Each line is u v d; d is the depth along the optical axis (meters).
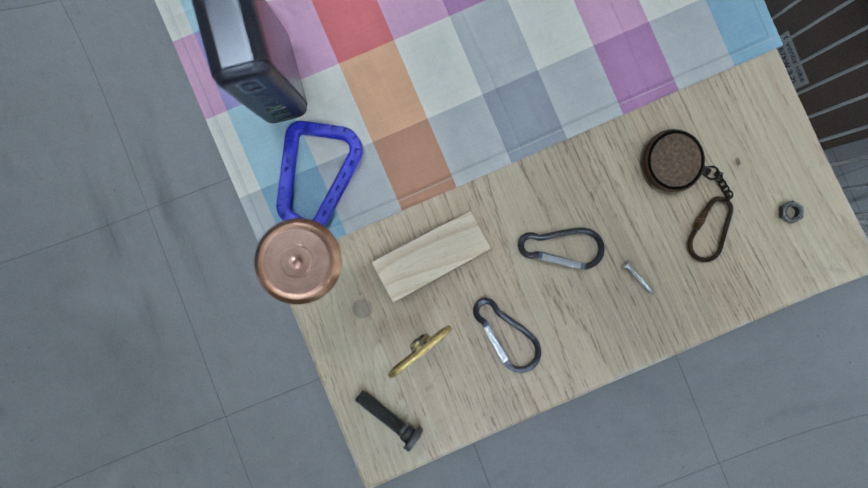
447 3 0.361
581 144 0.359
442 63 0.360
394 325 0.355
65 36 1.026
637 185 0.358
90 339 1.012
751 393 1.011
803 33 0.780
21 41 1.026
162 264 1.015
